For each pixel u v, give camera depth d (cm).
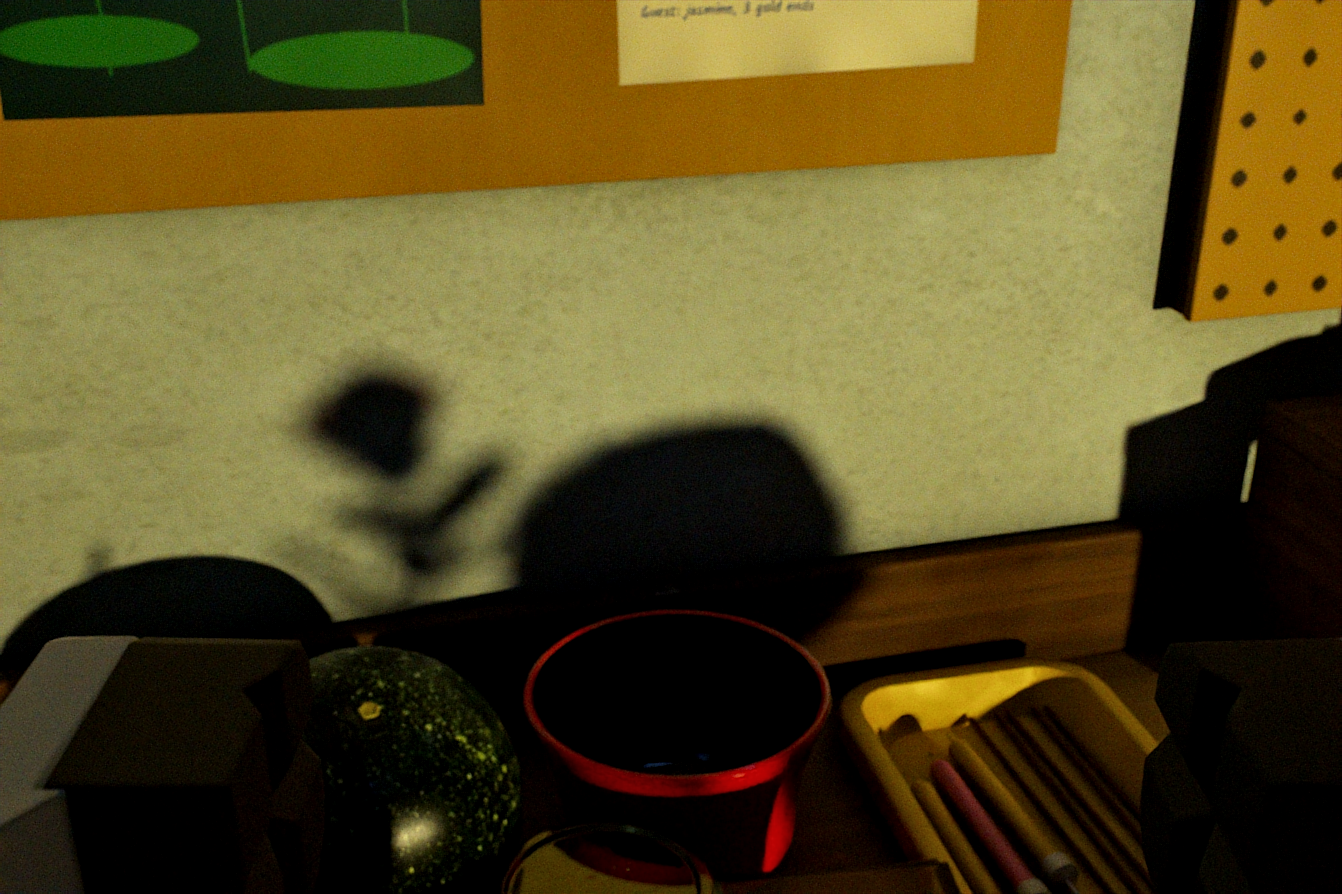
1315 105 67.3
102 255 57.9
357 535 65.4
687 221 63.8
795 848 63.8
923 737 70.6
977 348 70.1
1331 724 8.3
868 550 73.0
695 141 61.5
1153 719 72.5
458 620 66.8
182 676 8.7
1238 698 8.6
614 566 69.5
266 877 8.7
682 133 61.2
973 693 71.9
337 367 62.2
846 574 71.3
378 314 61.8
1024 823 63.1
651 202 63.0
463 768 52.5
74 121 54.8
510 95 58.7
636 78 59.7
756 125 61.9
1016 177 67.2
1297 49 65.9
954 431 71.6
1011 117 64.8
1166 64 67.0
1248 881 8.1
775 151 62.6
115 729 8.2
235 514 63.5
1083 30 65.2
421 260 61.4
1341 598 69.6
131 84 54.8
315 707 52.5
